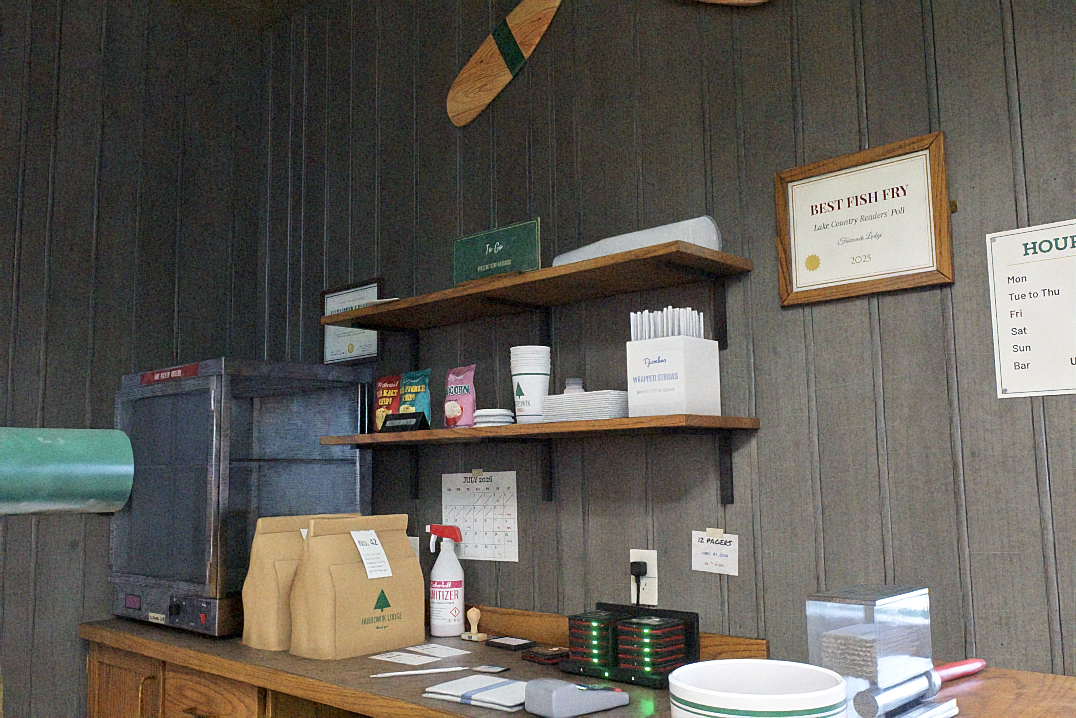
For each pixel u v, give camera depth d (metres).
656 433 2.065
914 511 1.682
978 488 1.611
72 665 2.758
